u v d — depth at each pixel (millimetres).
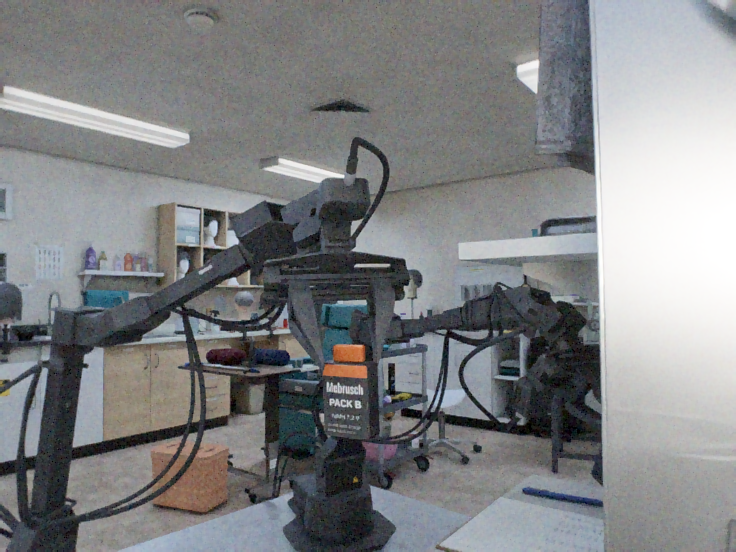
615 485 166
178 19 2265
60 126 3654
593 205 4653
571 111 400
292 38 2446
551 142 432
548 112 433
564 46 427
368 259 557
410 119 3583
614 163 169
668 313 158
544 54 433
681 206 157
